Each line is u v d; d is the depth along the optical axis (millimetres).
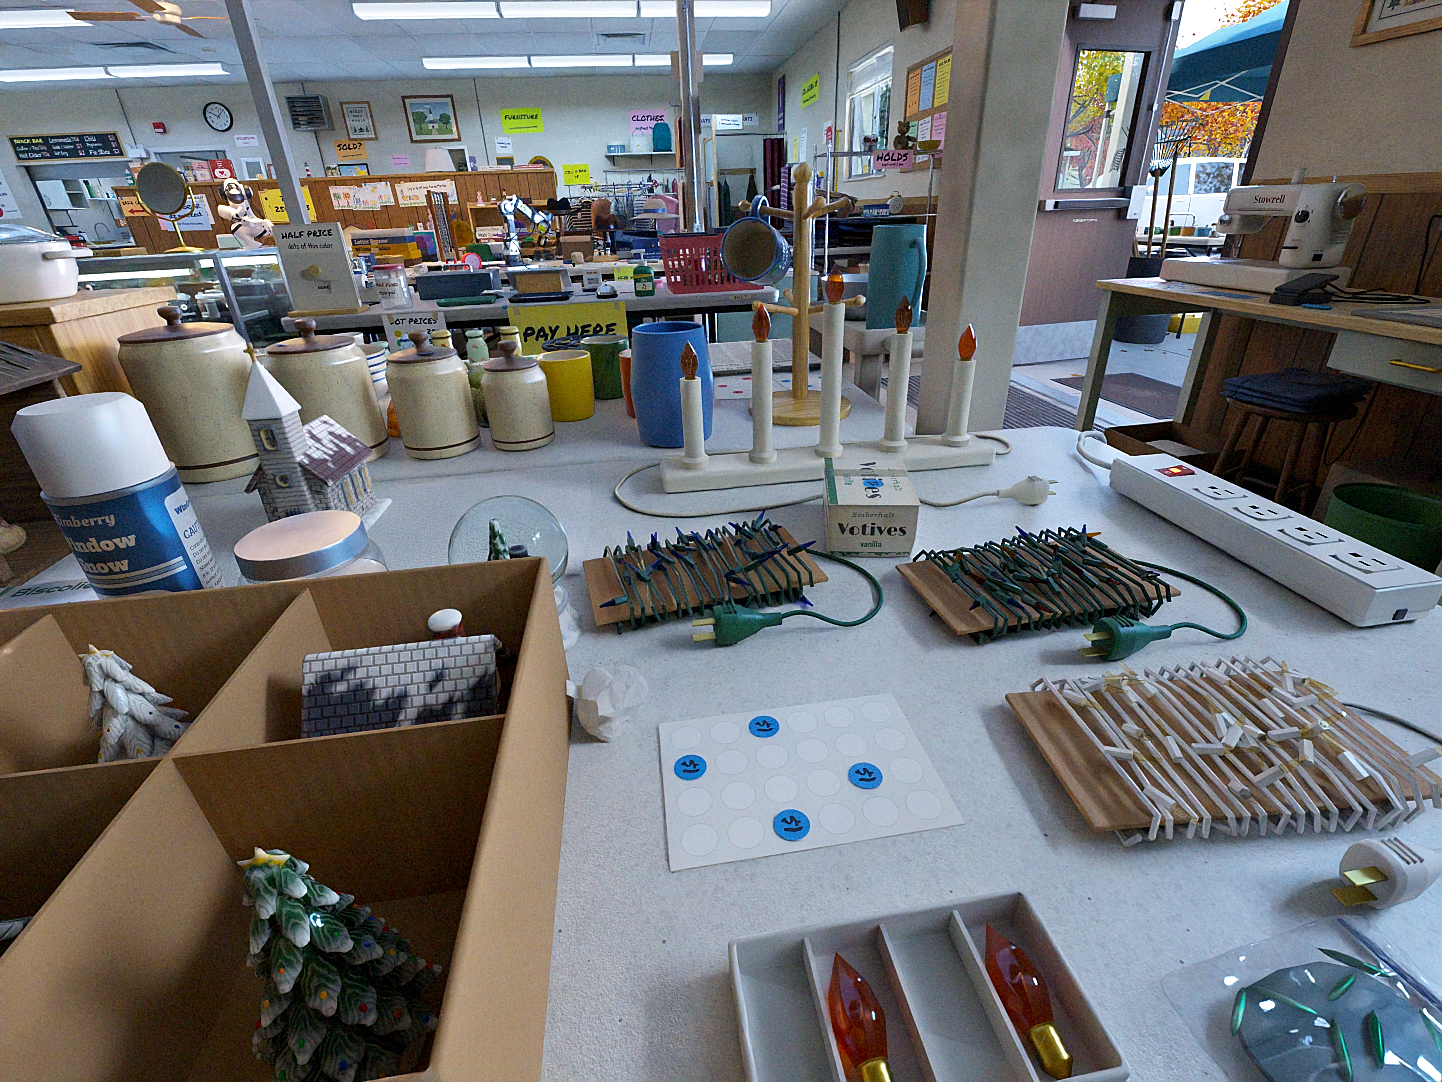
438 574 366
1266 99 2265
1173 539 593
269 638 317
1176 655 444
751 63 8373
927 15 4586
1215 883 295
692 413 709
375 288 2591
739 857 316
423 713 306
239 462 817
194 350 754
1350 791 319
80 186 9875
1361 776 314
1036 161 816
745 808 342
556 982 268
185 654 365
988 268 867
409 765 265
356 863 285
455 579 369
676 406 835
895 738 383
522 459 850
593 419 1004
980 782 353
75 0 4973
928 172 4820
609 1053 244
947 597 493
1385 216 1943
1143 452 2388
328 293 2321
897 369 724
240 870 276
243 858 274
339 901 216
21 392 639
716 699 421
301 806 266
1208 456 2269
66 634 349
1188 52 5067
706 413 866
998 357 926
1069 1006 244
